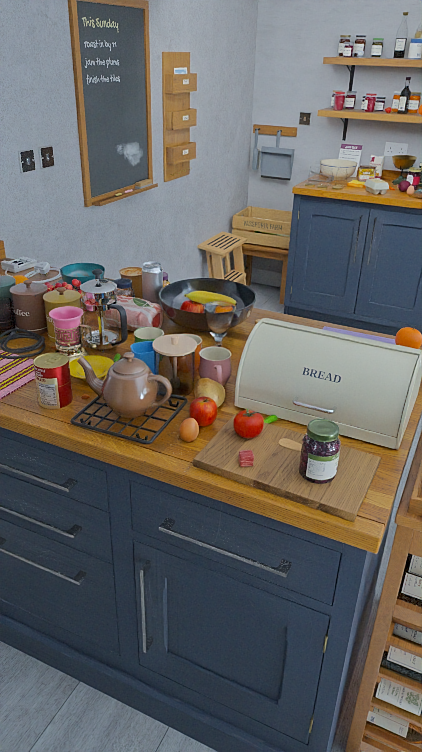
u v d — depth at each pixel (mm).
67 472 1412
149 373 1329
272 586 1276
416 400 1492
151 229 3393
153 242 3447
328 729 1402
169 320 1887
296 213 3875
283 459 1229
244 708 1513
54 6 2344
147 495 1324
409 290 3783
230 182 4228
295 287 4103
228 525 1254
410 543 1229
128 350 1694
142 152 3113
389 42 3745
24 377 1533
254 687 1472
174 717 1640
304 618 1276
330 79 3979
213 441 1279
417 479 1235
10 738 1636
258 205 4573
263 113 4261
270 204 4528
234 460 1222
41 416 1383
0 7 2115
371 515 1118
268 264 4749
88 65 2583
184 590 1427
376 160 3957
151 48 2992
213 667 1511
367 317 3972
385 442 1298
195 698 1591
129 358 1307
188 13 3228
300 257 3993
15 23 2190
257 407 1406
